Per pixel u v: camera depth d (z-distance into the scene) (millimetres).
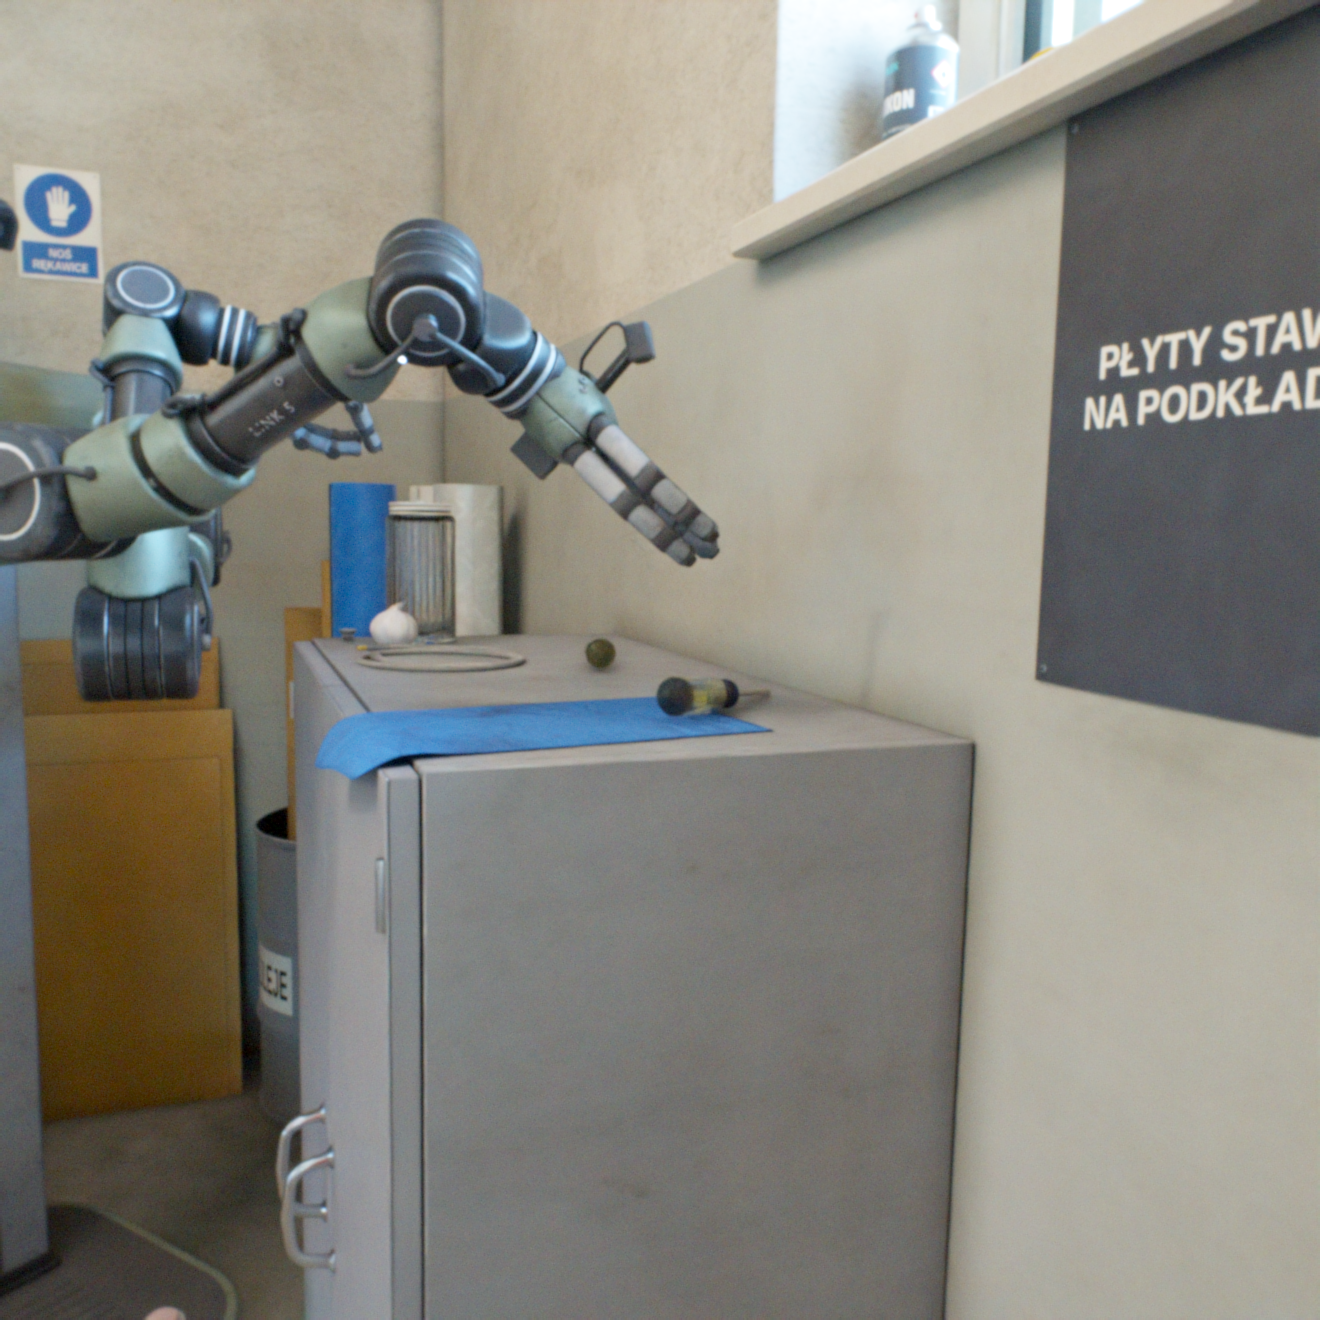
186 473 823
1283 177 573
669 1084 770
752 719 892
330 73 2469
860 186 884
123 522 854
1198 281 624
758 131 1116
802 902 787
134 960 2422
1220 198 609
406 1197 719
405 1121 713
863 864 800
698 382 1268
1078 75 662
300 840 1383
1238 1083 616
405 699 958
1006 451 782
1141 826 676
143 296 1124
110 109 2339
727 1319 807
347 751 766
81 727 2415
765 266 1109
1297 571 572
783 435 1084
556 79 1737
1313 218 558
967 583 826
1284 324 575
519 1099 735
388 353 778
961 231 822
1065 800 736
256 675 2564
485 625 1946
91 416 1322
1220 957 625
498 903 714
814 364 1025
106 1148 2262
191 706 2494
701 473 1267
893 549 914
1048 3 1102
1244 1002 611
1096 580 702
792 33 1078
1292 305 570
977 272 806
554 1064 740
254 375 809
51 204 2322
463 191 2370
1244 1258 615
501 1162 736
